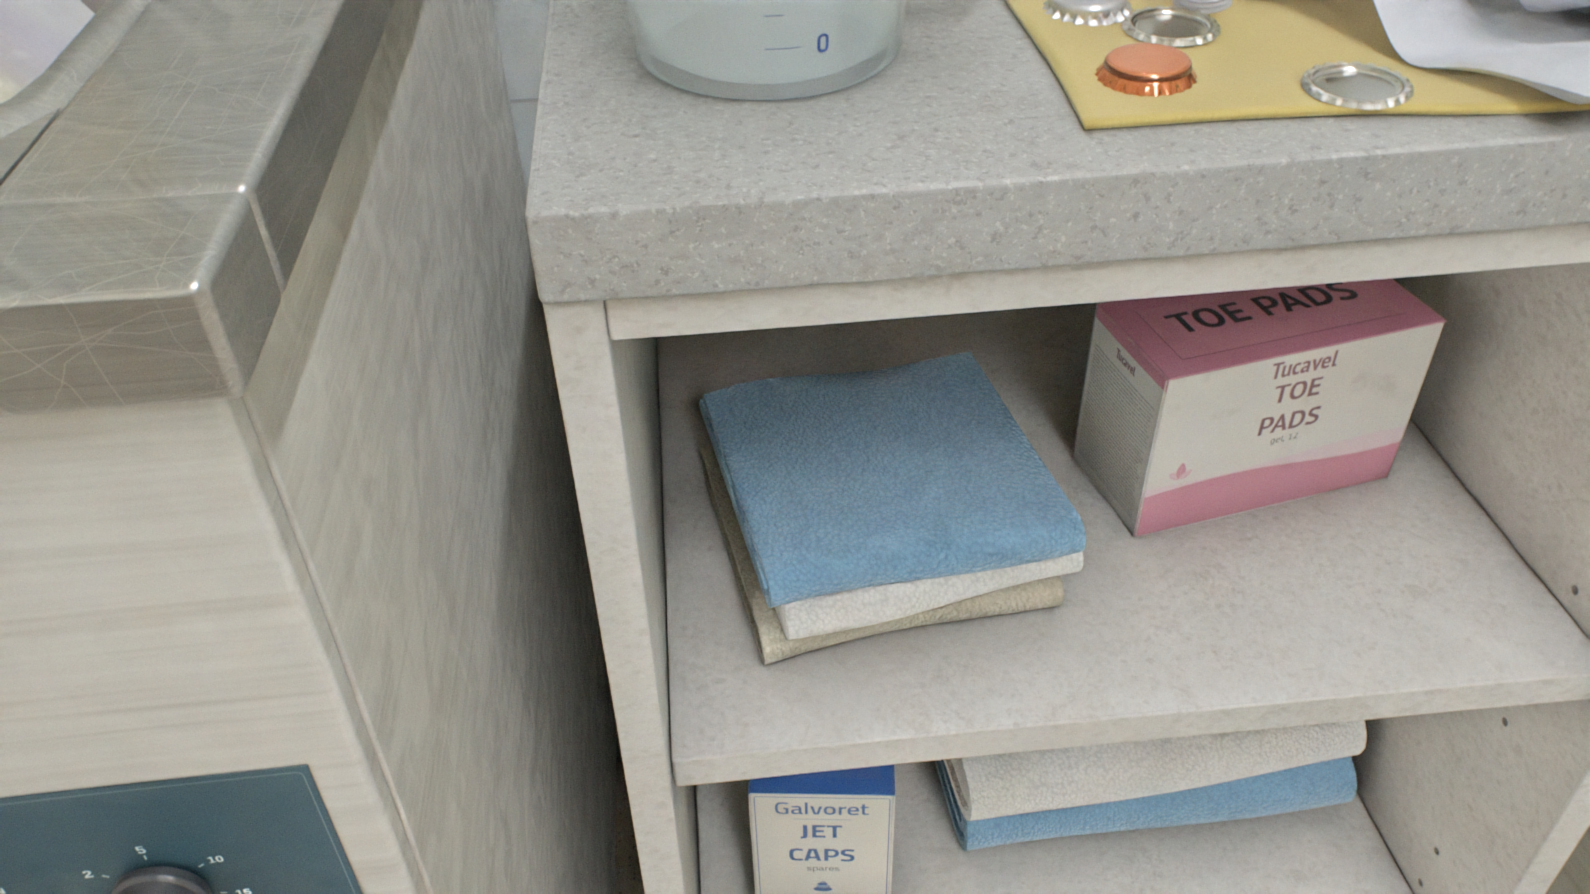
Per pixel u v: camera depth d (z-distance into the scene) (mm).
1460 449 669
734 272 367
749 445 605
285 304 327
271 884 392
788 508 568
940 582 563
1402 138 373
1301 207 374
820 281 372
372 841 386
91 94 318
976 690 565
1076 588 613
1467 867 698
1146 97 393
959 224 365
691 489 676
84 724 340
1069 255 376
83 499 292
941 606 583
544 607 750
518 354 730
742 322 386
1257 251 390
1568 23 426
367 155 425
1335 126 380
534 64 800
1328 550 631
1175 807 763
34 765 347
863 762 553
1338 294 627
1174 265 390
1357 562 624
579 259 359
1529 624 590
